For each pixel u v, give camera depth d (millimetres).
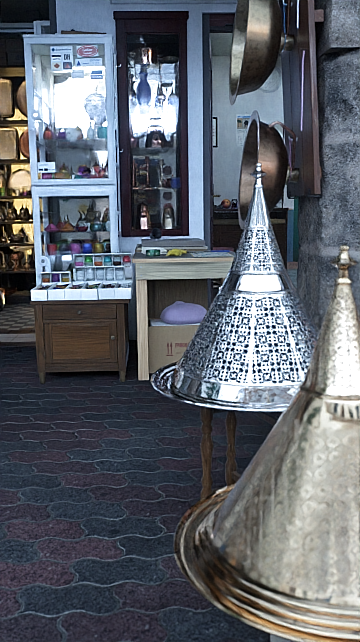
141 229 4363
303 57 1988
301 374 1618
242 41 2306
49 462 2314
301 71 2077
